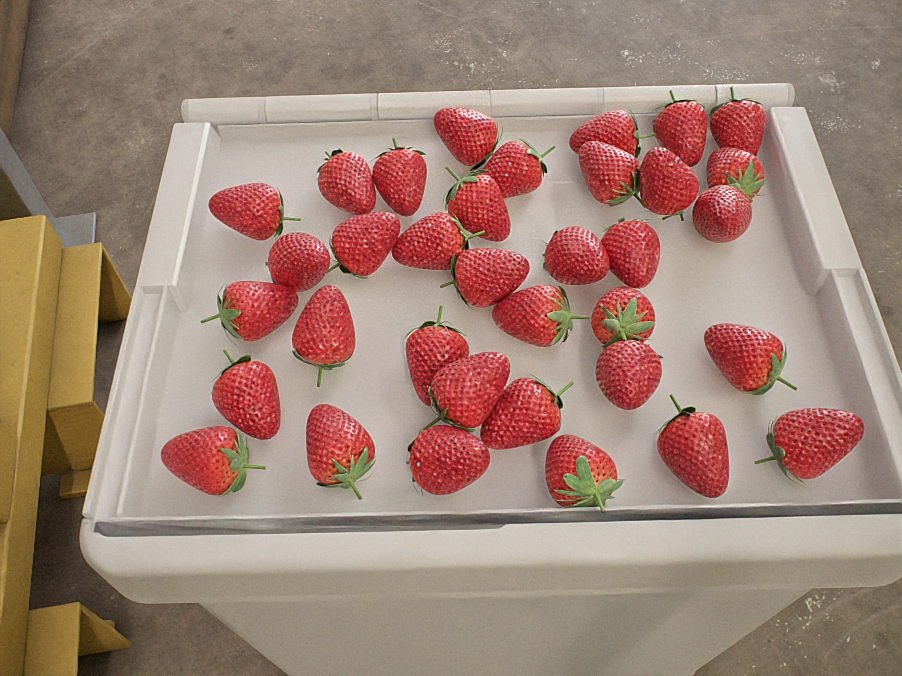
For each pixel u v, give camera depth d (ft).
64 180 3.800
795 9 4.372
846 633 2.642
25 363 2.521
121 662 2.639
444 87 4.088
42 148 3.917
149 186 3.767
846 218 3.581
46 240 2.823
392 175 1.863
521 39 4.277
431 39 4.292
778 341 1.598
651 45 4.232
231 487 1.509
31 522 2.369
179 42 4.324
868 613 2.674
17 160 3.189
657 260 1.740
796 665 2.593
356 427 1.521
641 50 4.212
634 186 1.852
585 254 1.695
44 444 2.782
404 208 1.872
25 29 4.370
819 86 4.042
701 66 4.137
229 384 1.559
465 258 1.710
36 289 2.679
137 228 3.632
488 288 1.692
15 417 2.418
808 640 2.633
